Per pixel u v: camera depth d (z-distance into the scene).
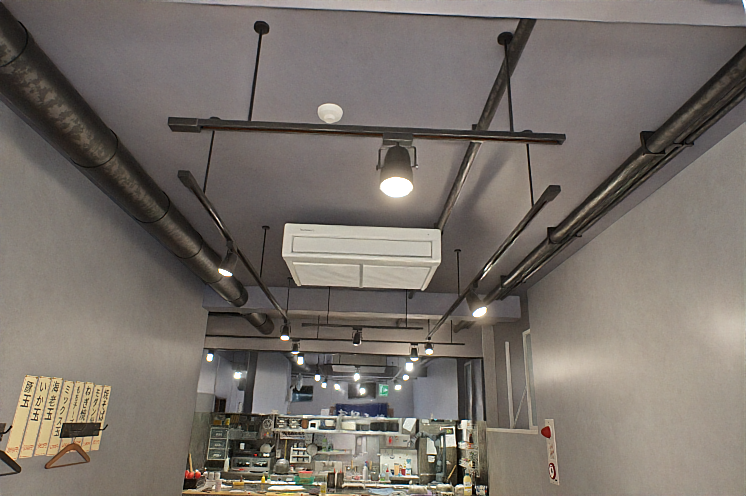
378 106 2.000
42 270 2.348
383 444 8.457
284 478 7.667
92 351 2.811
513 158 2.355
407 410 5.892
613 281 3.030
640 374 2.705
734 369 2.033
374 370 6.037
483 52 1.694
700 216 2.271
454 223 3.137
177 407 4.164
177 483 4.237
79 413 2.704
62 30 1.661
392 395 5.944
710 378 2.169
